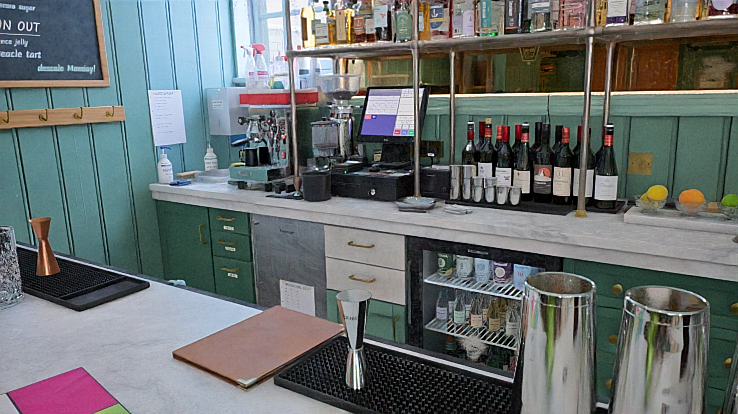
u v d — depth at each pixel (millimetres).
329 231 2404
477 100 2578
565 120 2401
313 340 837
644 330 487
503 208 2170
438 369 741
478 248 2029
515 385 571
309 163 2883
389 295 2292
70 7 2566
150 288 1110
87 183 2726
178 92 3112
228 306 1007
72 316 980
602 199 2079
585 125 1954
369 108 2690
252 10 3449
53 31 2514
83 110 2656
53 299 1039
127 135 2880
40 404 697
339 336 847
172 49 3065
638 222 1897
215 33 3290
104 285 1113
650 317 482
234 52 3412
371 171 2490
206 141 3320
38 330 925
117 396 717
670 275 1687
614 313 1801
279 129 2734
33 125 2475
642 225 1884
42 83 2486
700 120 2126
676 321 472
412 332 2267
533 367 542
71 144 2642
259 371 749
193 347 824
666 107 2148
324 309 2545
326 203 2379
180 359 806
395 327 2259
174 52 3067
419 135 2343
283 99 2688
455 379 727
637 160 2270
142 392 725
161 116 3033
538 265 1915
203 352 808
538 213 2096
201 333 897
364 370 704
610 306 1804
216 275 2890
